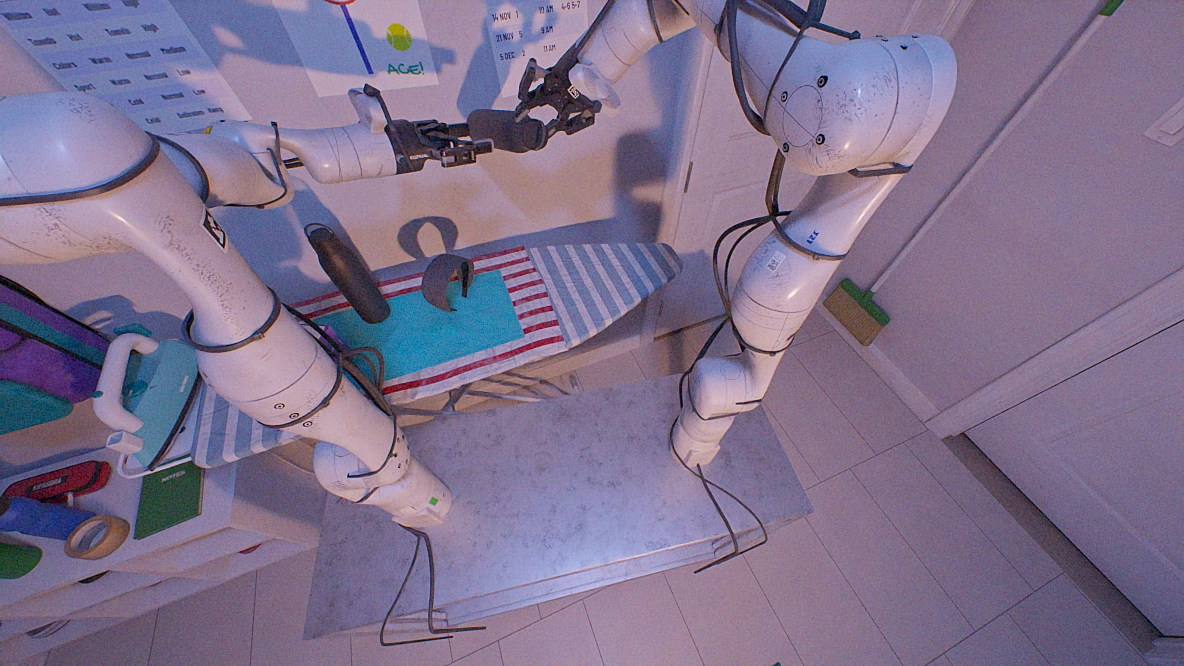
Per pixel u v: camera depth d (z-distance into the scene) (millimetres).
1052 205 1201
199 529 1079
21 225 225
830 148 294
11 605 1038
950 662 1311
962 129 1347
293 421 411
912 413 1829
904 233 1633
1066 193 1165
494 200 1094
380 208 989
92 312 916
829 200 384
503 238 1202
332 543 766
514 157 1022
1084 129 1095
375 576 735
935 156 1445
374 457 519
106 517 1049
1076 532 1484
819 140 297
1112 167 1070
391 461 551
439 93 850
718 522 795
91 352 890
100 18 603
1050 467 1496
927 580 1445
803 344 2048
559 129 689
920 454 1718
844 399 1867
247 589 1406
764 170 1415
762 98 347
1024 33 1144
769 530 937
